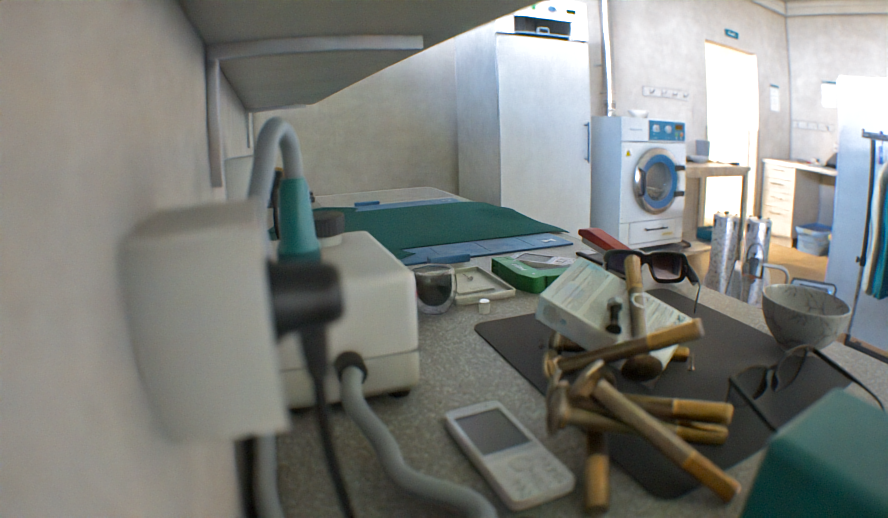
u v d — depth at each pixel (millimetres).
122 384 126
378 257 493
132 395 133
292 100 1432
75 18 96
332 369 442
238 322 160
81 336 100
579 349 522
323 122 3026
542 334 609
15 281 68
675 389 452
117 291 136
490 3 346
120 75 145
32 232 78
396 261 480
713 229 2361
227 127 710
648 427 331
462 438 393
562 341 524
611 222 3006
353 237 583
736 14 4000
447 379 515
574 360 459
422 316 689
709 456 342
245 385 165
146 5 175
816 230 4486
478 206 1478
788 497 170
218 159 445
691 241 3836
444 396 482
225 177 621
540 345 569
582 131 2808
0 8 55
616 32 3570
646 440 332
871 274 1568
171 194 244
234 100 932
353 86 3033
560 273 772
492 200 2827
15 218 70
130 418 126
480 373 525
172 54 248
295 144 430
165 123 233
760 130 4433
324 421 215
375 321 445
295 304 189
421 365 548
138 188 174
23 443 60
